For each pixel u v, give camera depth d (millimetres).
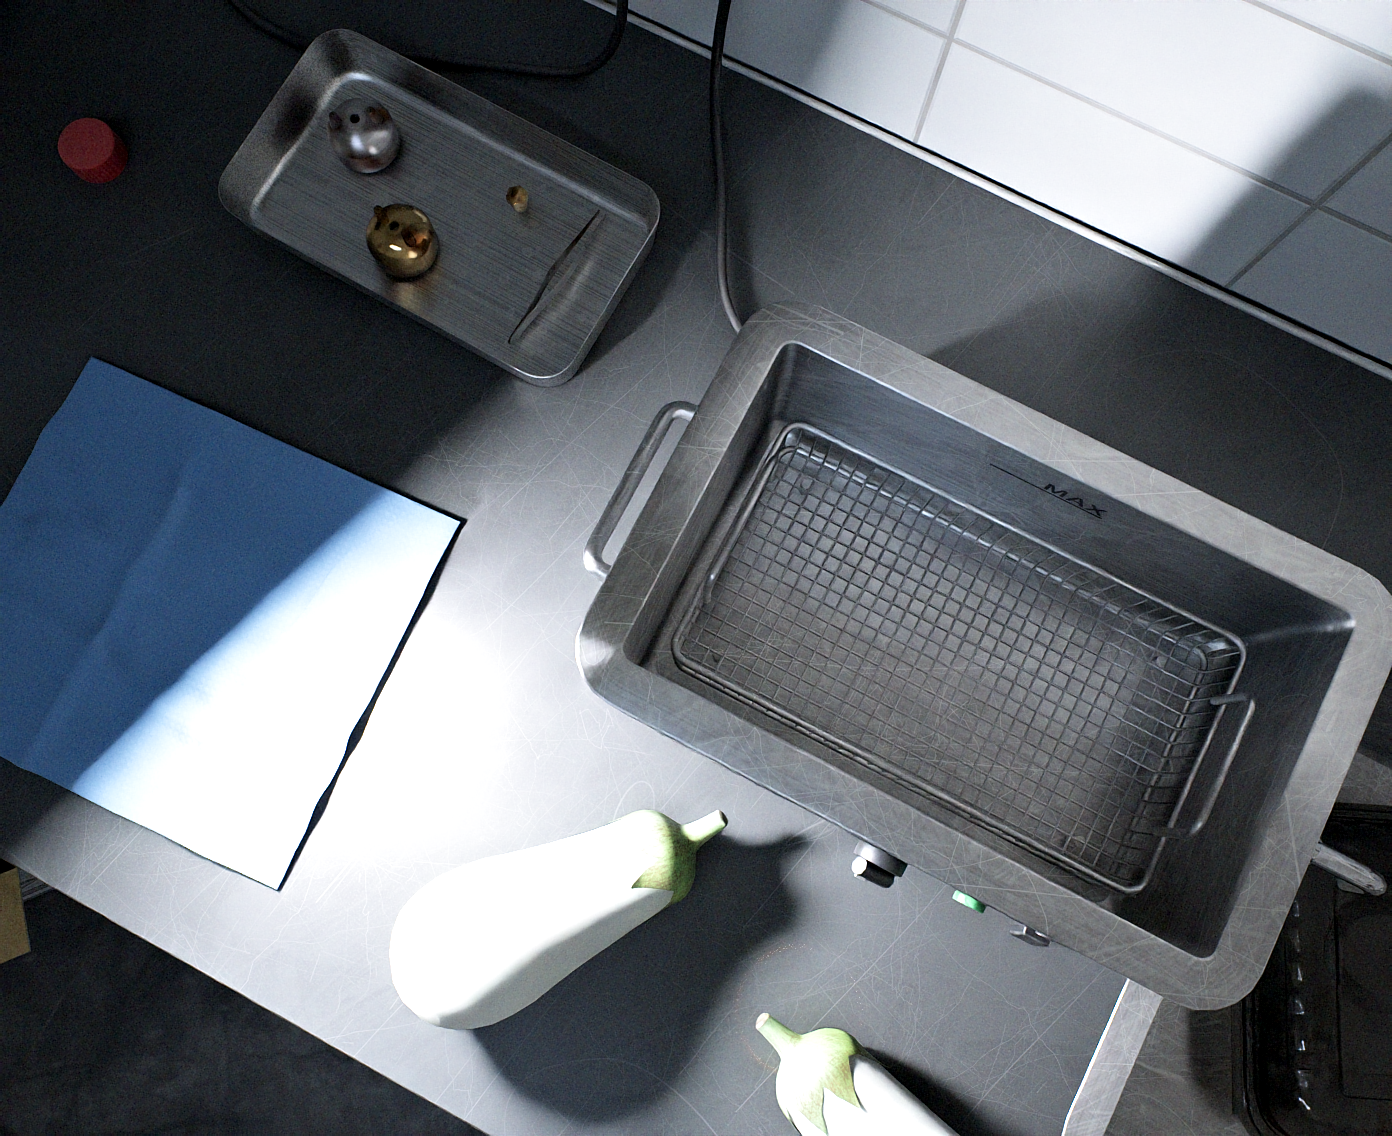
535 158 673
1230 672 518
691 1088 591
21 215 675
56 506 637
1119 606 518
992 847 514
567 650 629
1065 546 517
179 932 606
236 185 654
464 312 662
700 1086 591
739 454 497
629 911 560
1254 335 656
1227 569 448
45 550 632
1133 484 437
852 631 531
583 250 658
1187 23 497
